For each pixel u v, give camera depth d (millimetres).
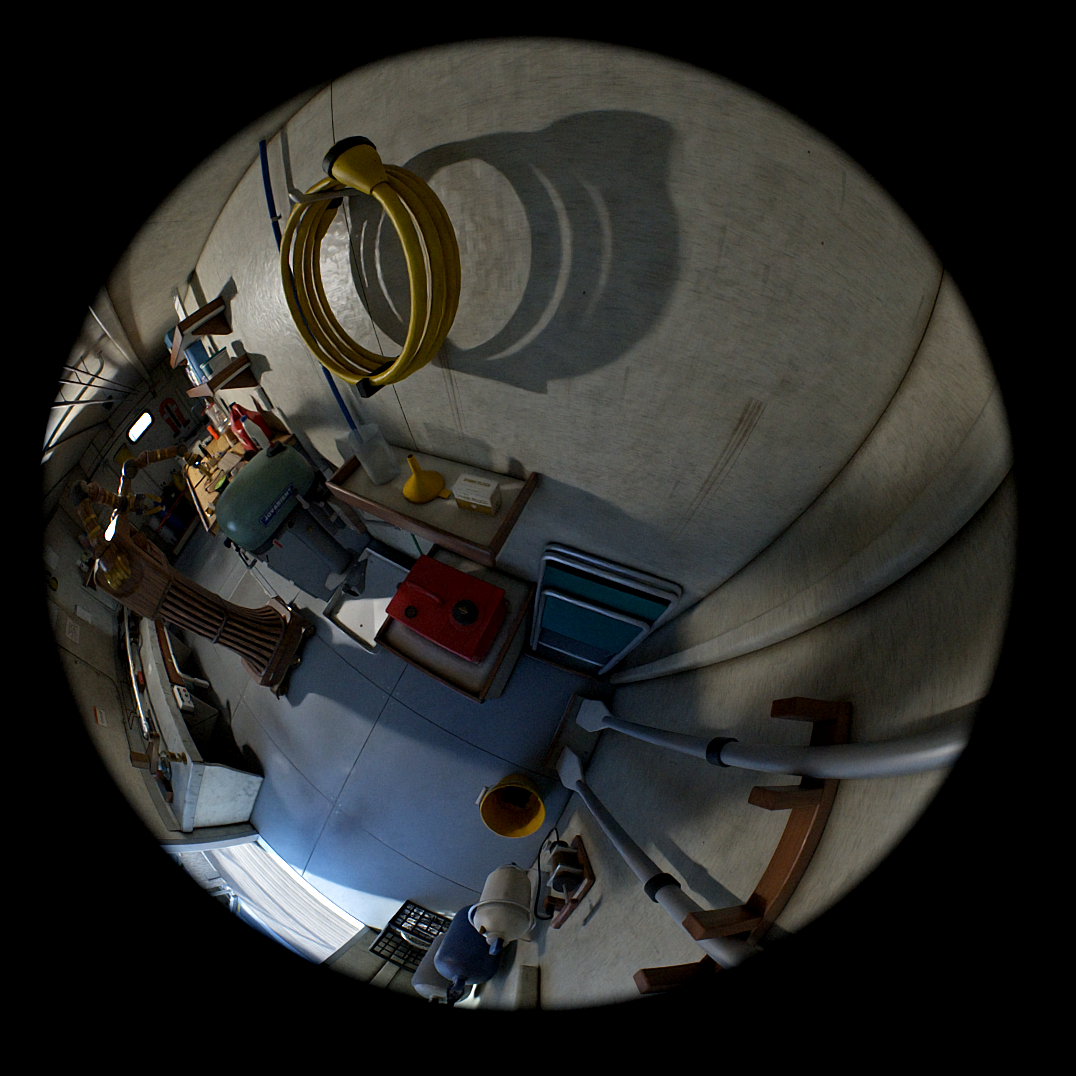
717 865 122
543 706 1157
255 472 614
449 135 101
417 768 952
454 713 1135
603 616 817
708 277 187
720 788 244
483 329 357
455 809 835
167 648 701
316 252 237
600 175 133
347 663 1251
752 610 423
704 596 670
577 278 253
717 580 592
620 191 144
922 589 80
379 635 943
